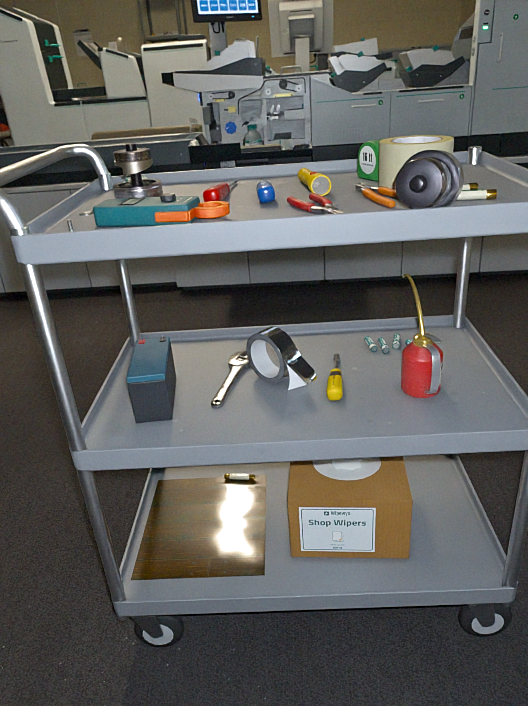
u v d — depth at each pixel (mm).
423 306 2610
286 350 1030
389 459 1160
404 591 1023
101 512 957
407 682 1048
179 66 3454
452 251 2759
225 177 1119
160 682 1081
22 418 1978
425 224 715
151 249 736
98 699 1060
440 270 2806
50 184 2798
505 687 1027
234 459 890
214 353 1213
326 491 1086
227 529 1221
